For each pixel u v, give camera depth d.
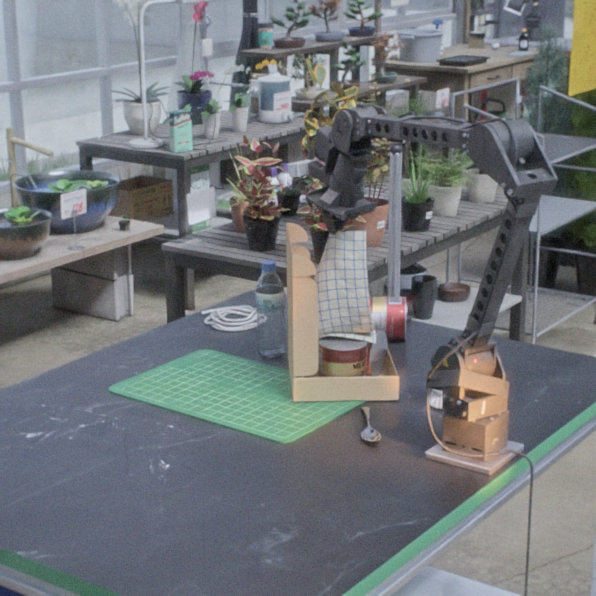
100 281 5.661
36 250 5.130
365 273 2.504
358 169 2.406
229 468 2.213
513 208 2.033
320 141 2.452
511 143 2.029
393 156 2.843
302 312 2.444
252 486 2.145
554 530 3.790
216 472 2.198
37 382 2.610
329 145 2.423
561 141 5.325
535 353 2.756
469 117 8.923
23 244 5.014
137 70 6.663
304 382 2.479
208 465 2.225
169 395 2.531
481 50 8.415
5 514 2.054
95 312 5.726
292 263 2.414
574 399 2.505
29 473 2.199
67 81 6.276
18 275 4.960
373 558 1.910
